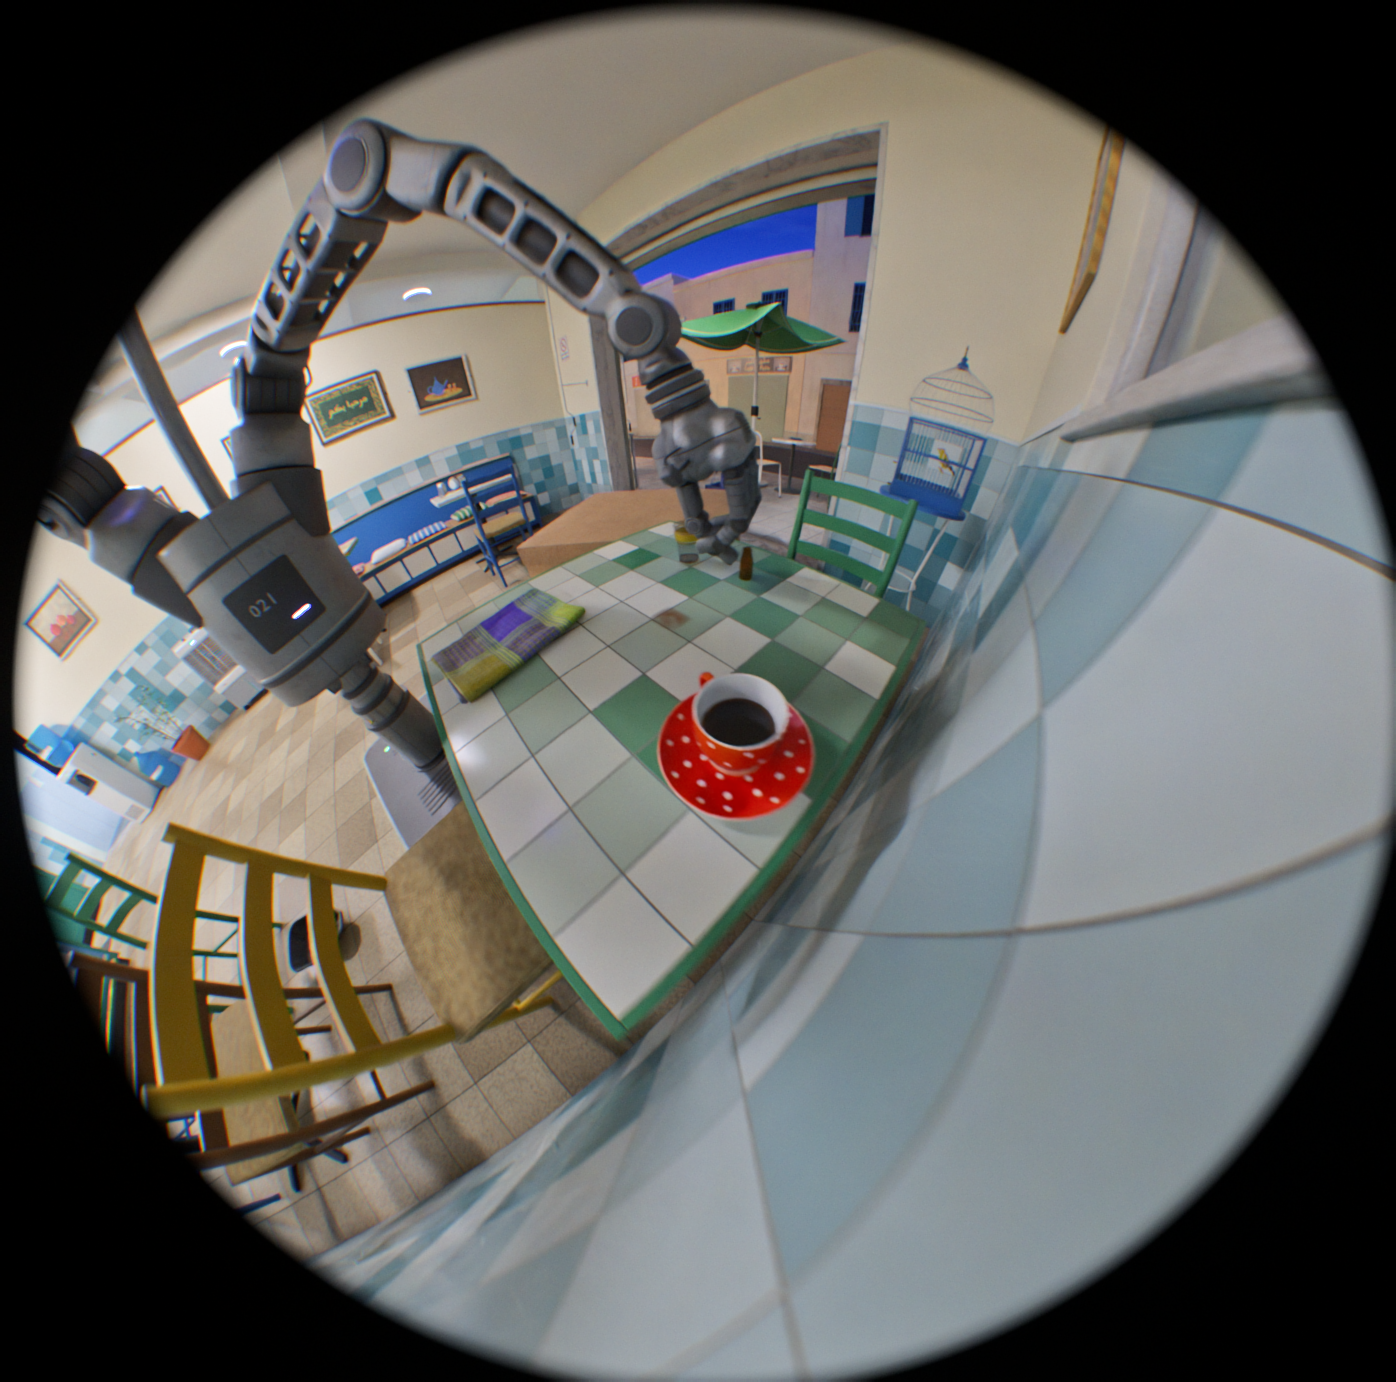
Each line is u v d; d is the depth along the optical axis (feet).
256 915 0.441
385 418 4.580
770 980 0.903
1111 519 0.358
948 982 0.276
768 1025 0.608
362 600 1.491
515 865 0.753
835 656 1.327
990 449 2.909
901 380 3.085
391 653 5.246
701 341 8.438
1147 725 0.186
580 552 4.069
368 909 2.125
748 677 0.899
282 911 1.695
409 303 3.645
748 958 1.471
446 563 7.780
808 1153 0.171
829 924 0.883
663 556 1.997
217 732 3.426
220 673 3.222
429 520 7.427
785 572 1.841
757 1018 0.700
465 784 0.914
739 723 0.911
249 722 3.777
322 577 1.114
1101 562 0.382
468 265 3.019
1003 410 2.423
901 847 0.815
